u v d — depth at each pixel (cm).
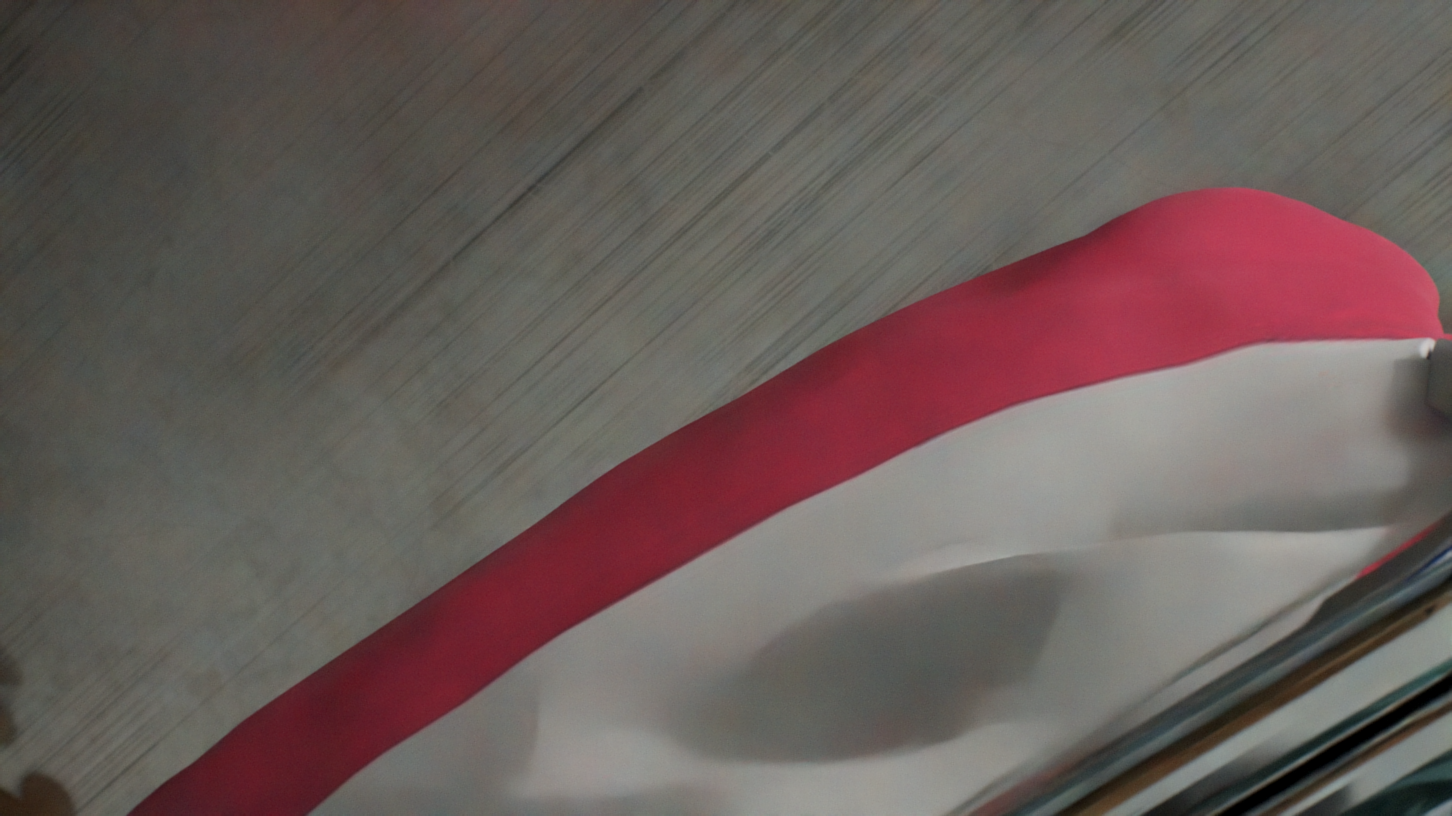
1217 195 17.2
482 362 42.3
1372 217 38.5
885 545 14.5
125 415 44.1
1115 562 11.8
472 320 42.3
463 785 14.6
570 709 14.6
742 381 41.3
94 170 43.6
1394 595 10.4
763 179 40.7
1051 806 10.5
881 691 12.7
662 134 41.0
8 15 43.6
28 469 44.7
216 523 44.0
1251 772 10.4
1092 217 39.5
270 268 43.0
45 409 44.5
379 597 43.4
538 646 15.7
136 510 44.3
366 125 42.2
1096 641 11.5
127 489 44.3
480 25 41.5
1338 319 15.7
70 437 44.4
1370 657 10.4
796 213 40.7
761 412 17.3
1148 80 39.0
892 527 14.7
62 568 44.8
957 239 40.1
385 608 43.4
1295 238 16.7
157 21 42.9
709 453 17.0
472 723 15.4
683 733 13.7
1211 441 14.2
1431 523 11.2
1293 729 10.4
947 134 39.9
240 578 44.0
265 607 44.0
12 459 44.8
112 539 44.5
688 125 40.9
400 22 41.8
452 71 41.7
